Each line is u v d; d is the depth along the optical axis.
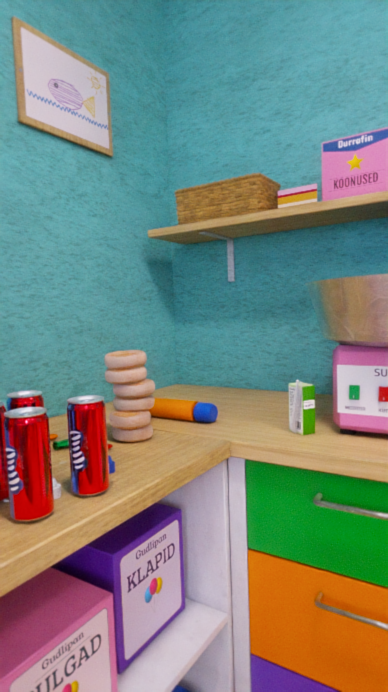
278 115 1.412
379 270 1.291
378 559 0.816
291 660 0.931
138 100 1.506
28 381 1.160
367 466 0.793
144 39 1.527
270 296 1.480
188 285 1.652
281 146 1.415
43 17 1.181
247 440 0.937
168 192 1.656
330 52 1.311
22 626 0.689
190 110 1.582
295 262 1.424
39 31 1.156
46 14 1.189
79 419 0.656
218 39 1.500
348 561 0.847
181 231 1.387
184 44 1.572
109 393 1.411
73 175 1.275
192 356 1.670
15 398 0.710
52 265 1.218
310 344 1.421
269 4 1.396
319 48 1.327
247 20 1.439
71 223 1.271
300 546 0.897
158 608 0.923
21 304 1.139
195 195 1.377
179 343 1.697
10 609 0.731
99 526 0.622
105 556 0.818
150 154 1.564
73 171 1.275
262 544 0.944
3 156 1.090
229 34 1.477
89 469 0.663
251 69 1.447
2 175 1.088
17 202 1.124
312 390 0.959
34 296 1.171
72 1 1.262
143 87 1.527
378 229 1.282
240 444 0.929
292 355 1.456
